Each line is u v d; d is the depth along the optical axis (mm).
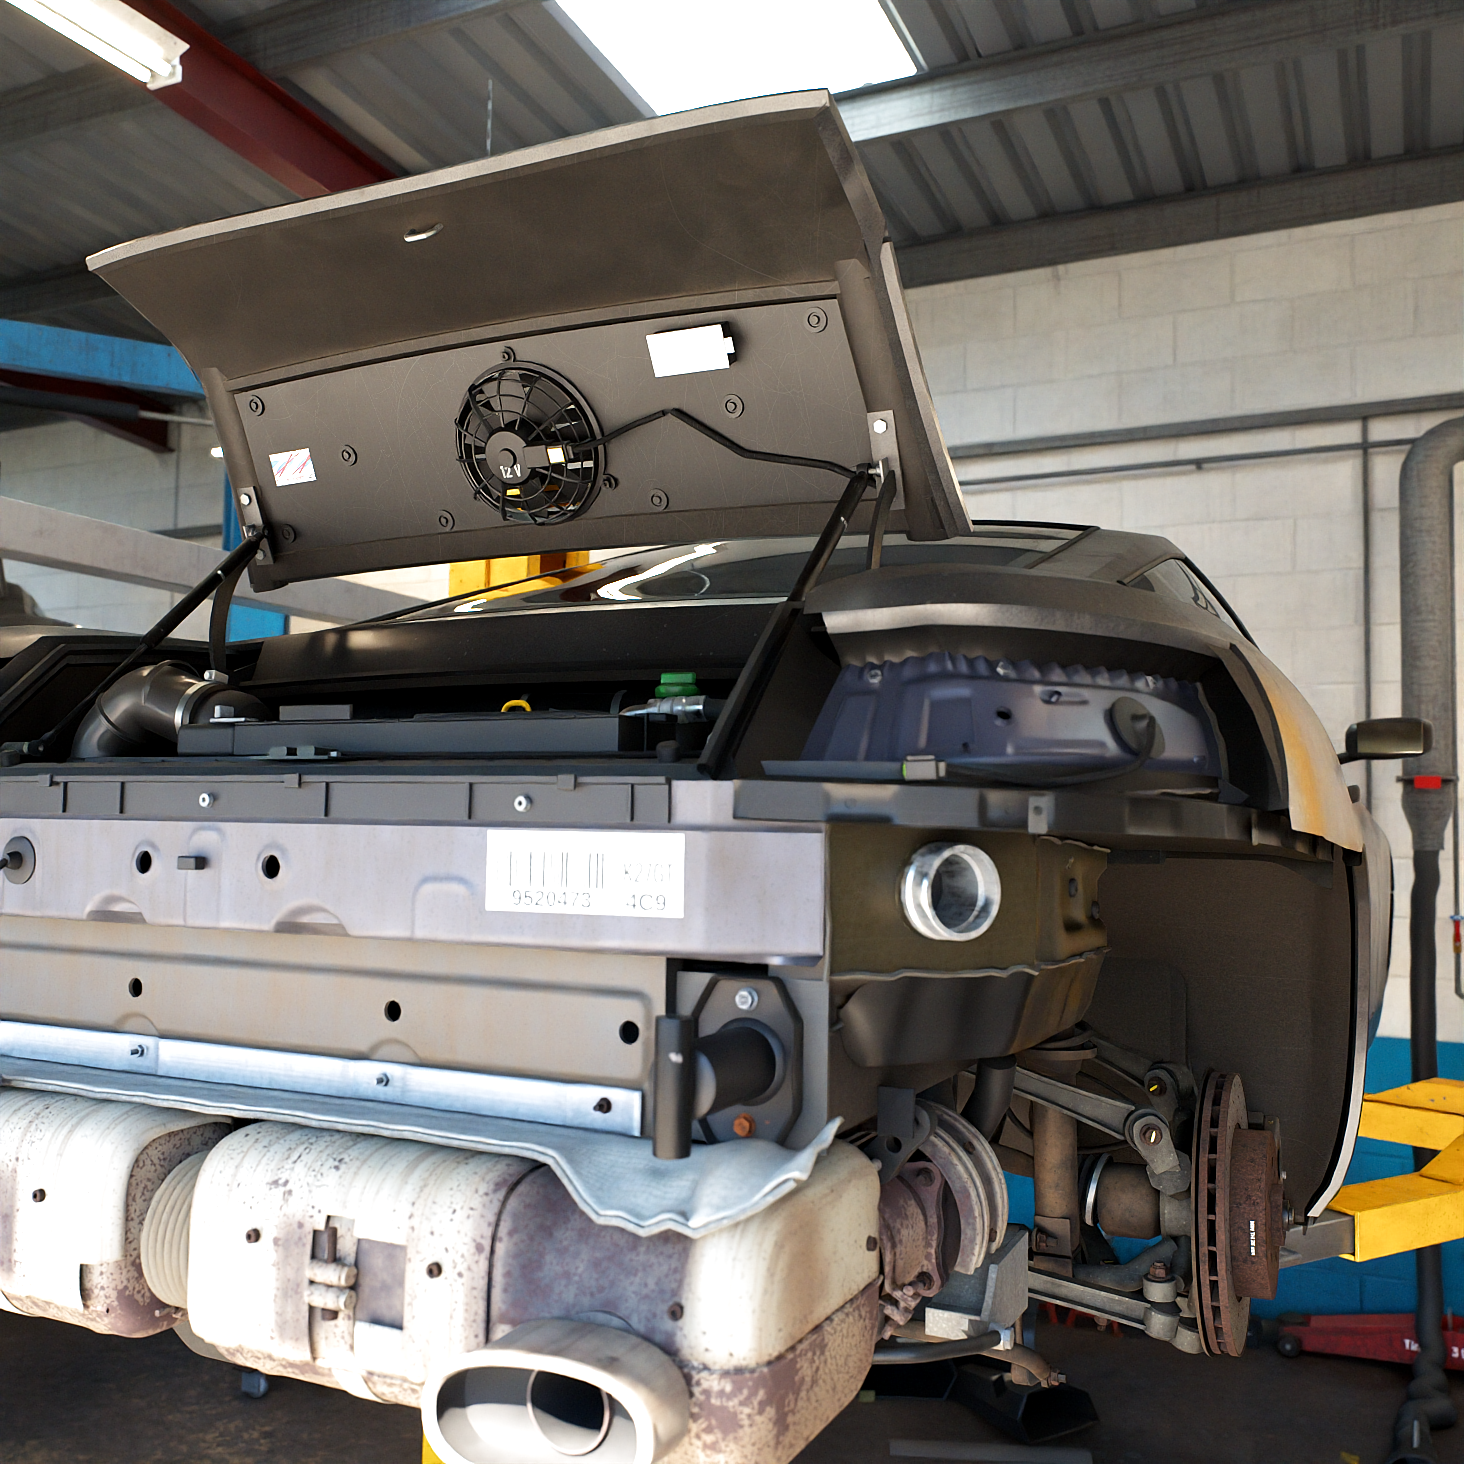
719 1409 953
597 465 1664
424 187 1482
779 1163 1003
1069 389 6078
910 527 1537
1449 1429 4514
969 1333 1258
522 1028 1162
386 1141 1145
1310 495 5626
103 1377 4743
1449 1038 5291
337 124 5590
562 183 1429
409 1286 1046
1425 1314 4918
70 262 6904
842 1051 1122
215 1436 4305
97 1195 1198
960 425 6283
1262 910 2045
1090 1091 1687
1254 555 5704
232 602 4288
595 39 4994
